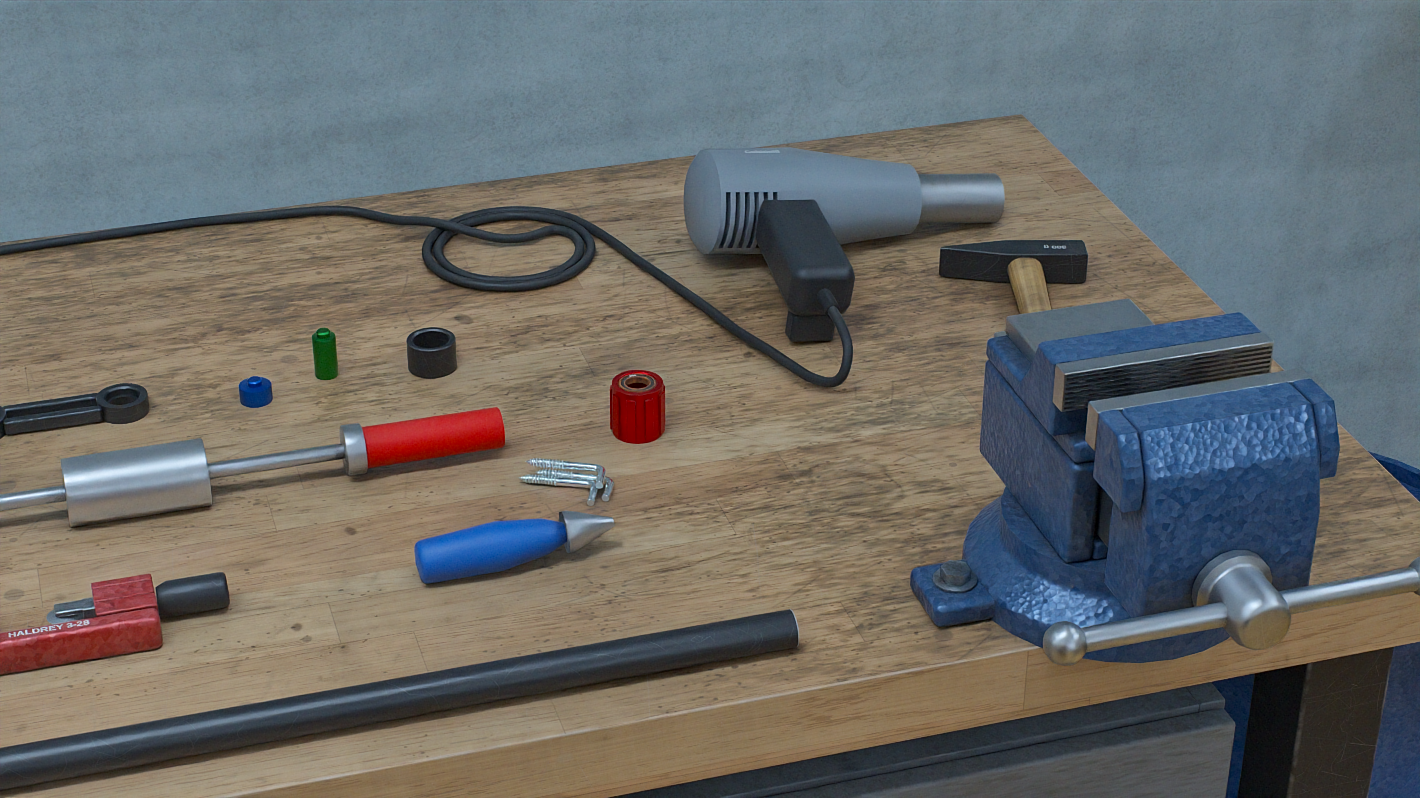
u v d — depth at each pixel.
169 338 1.718
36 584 1.460
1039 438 1.406
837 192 1.795
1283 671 1.557
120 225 1.871
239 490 1.550
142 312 1.750
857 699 1.389
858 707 1.393
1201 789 1.553
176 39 1.813
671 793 1.469
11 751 1.291
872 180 1.811
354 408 1.637
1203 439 1.289
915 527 1.516
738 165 1.777
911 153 1.984
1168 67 2.078
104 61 1.805
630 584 1.462
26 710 1.357
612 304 1.763
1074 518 1.383
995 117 2.046
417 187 1.928
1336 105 2.147
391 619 1.431
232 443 1.598
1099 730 1.530
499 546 1.456
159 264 1.814
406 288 1.783
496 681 1.351
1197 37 2.072
